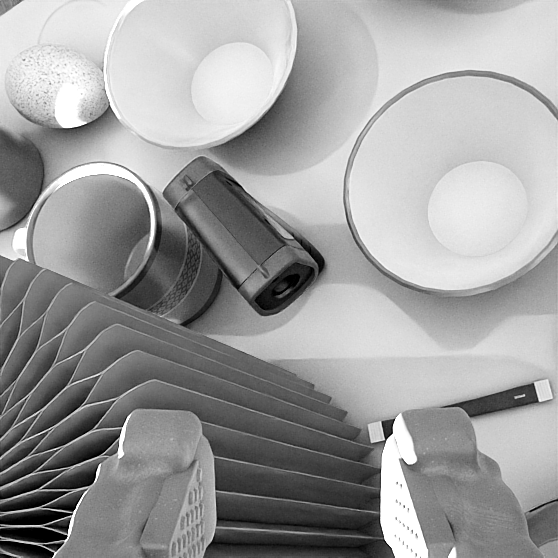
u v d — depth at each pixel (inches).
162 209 26.25
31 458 17.10
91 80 30.68
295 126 29.89
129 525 8.19
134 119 29.15
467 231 27.24
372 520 26.81
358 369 27.77
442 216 27.56
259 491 21.18
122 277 30.49
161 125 29.47
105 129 32.09
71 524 8.33
